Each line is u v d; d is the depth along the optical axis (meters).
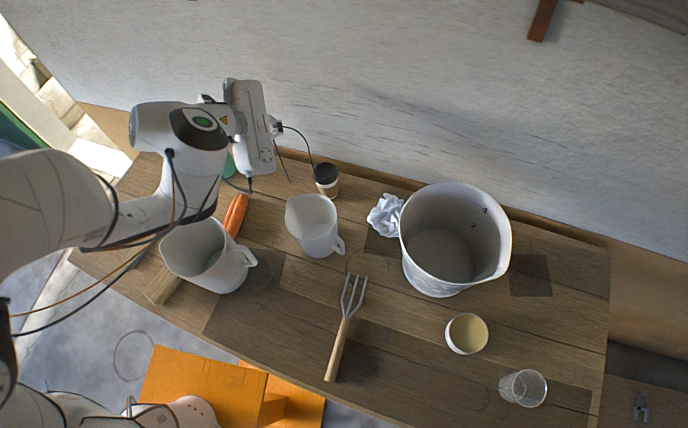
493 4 0.420
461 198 0.682
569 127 0.544
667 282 0.796
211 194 0.508
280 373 0.681
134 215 0.416
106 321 1.629
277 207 0.883
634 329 1.159
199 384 0.744
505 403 0.609
